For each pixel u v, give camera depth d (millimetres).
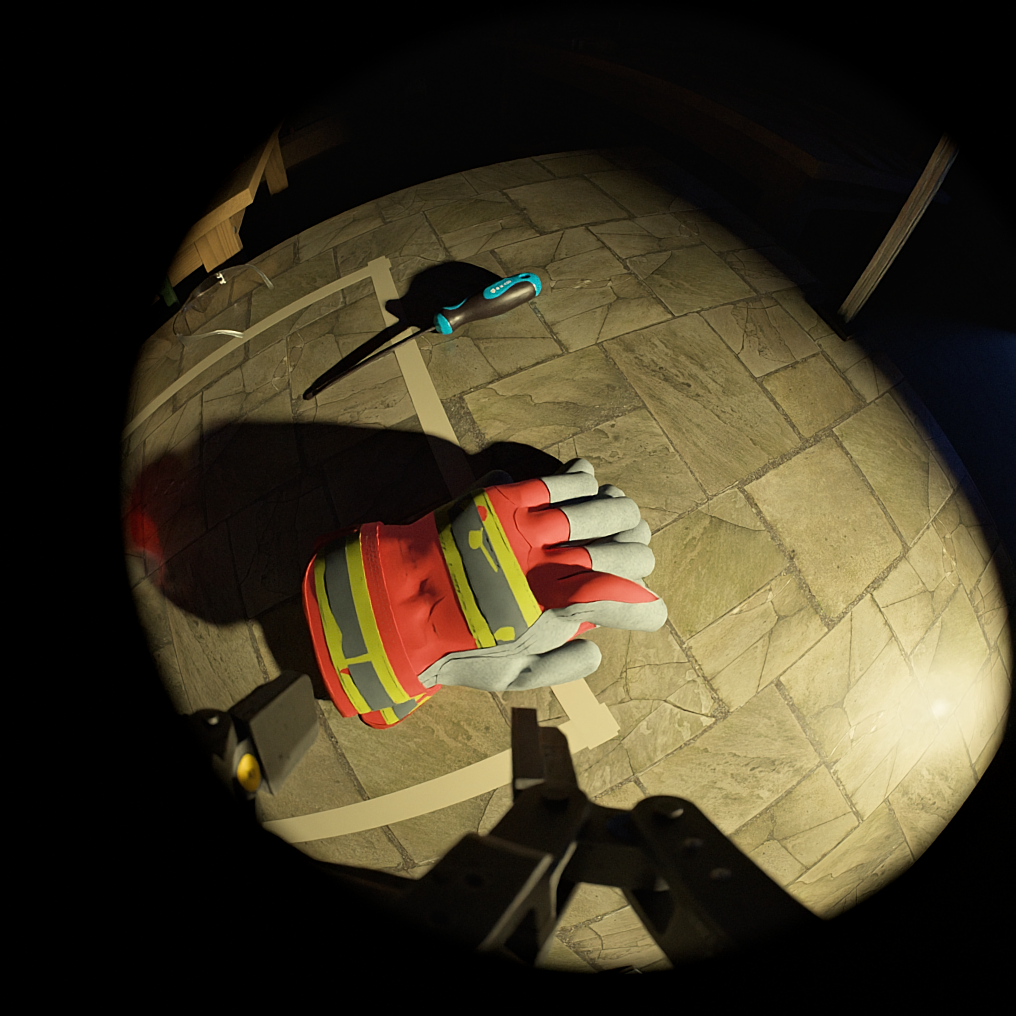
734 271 525
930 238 2657
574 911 214
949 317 2022
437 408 380
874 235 1205
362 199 1712
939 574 381
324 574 215
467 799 251
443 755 264
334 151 2057
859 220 2330
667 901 51
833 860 243
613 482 373
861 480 413
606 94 1029
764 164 780
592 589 230
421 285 445
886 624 350
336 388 376
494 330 426
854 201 877
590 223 529
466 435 373
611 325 448
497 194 545
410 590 223
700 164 2221
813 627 342
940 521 410
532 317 440
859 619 349
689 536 363
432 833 232
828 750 295
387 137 2137
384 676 203
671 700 305
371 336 407
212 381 358
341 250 466
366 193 1741
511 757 77
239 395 356
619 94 987
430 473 354
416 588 224
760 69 3270
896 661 335
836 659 331
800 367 465
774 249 571
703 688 312
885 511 402
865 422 448
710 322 472
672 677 313
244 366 372
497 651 221
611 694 302
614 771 277
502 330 427
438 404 382
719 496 382
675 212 573
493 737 276
